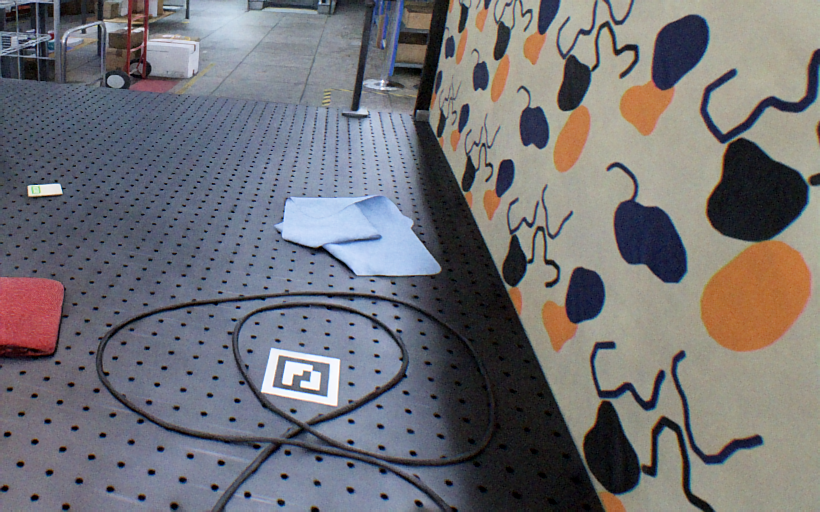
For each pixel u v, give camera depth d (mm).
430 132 1270
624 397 381
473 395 491
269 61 5260
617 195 455
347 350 561
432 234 807
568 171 558
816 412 232
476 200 860
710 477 283
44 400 488
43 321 584
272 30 7087
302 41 6352
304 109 1444
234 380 519
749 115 316
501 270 693
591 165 511
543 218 599
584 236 498
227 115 1387
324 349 569
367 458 420
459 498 384
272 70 4894
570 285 505
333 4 8842
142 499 395
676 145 385
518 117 735
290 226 831
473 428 451
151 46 4553
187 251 765
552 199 585
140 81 4413
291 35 6742
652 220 398
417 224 839
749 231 300
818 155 262
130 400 491
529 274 604
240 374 527
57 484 399
